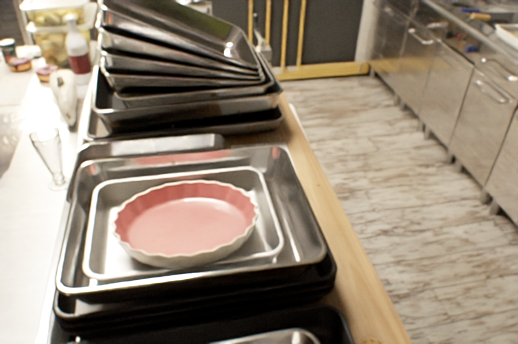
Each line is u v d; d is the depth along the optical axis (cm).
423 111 305.0
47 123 166.9
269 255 79.8
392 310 88.6
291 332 70.3
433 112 293.3
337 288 92.6
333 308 79.5
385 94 373.0
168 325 83.3
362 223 250.0
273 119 135.2
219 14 345.5
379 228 247.1
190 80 121.3
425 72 297.5
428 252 233.7
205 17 142.5
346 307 89.0
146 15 134.7
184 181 97.8
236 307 82.6
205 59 118.5
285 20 352.8
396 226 248.6
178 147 127.9
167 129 129.7
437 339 193.4
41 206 130.8
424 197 268.8
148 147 126.5
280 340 70.6
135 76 117.4
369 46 376.8
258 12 350.4
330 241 103.0
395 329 85.2
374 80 393.5
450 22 268.3
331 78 395.4
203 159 101.2
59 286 70.9
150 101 122.9
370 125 333.4
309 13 358.8
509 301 209.3
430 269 224.6
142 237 84.4
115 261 84.2
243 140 135.9
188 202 96.0
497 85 231.4
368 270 96.5
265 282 87.5
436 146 312.6
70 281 75.9
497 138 235.7
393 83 342.5
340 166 292.1
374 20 362.7
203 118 131.5
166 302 77.8
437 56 282.0
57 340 93.0
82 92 186.6
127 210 89.3
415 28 303.6
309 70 383.4
